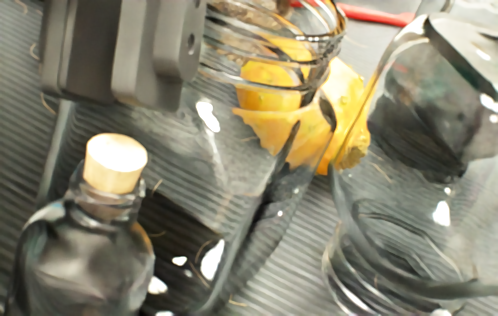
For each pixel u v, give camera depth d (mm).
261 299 308
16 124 346
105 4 196
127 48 175
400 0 753
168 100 196
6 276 267
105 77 201
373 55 592
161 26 182
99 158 179
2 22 421
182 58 183
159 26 182
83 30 186
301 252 345
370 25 651
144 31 176
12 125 344
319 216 375
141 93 178
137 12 175
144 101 180
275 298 312
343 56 566
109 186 182
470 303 359
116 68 177
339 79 383
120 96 176
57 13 181
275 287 318
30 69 391
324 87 376
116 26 204
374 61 582
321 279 334
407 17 689
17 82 376
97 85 197
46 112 363
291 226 359
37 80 384
